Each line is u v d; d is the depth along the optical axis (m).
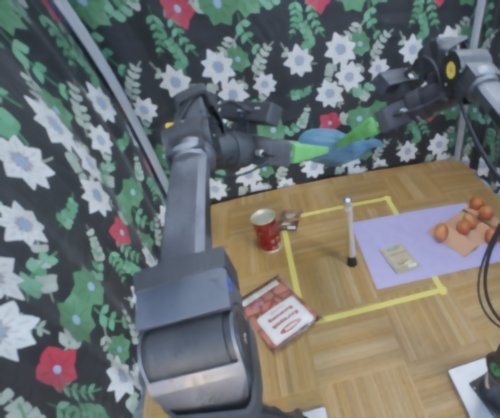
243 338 0.248
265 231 0.888
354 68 0.943
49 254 0.485
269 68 0.877
